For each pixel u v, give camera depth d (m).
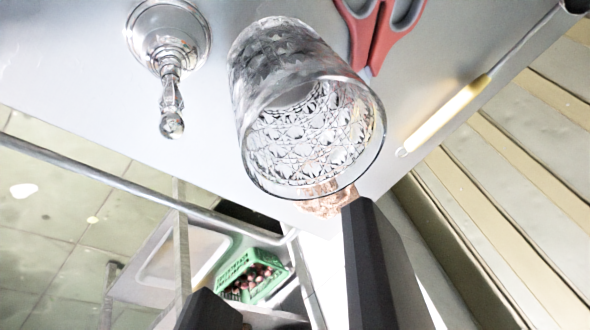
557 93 0.905
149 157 0.303
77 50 0.238
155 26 0.214
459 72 0.328
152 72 0.217
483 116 1.045
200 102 0.284
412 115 0.347
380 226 0.095
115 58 0.247
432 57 0.311
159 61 0.210
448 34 0.300
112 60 0.247
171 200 0.354
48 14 0.221
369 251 0.083
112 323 1.552
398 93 0.326
